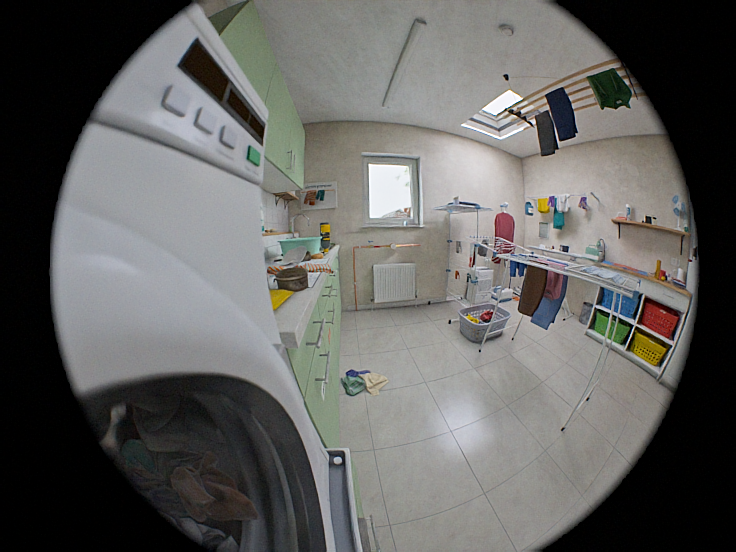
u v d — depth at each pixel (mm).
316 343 455
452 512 246
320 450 307
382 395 1069
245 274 172
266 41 275
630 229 606
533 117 729
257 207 198
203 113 59
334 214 2149
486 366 1211
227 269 138
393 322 2105
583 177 1190
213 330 64
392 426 818
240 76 80
